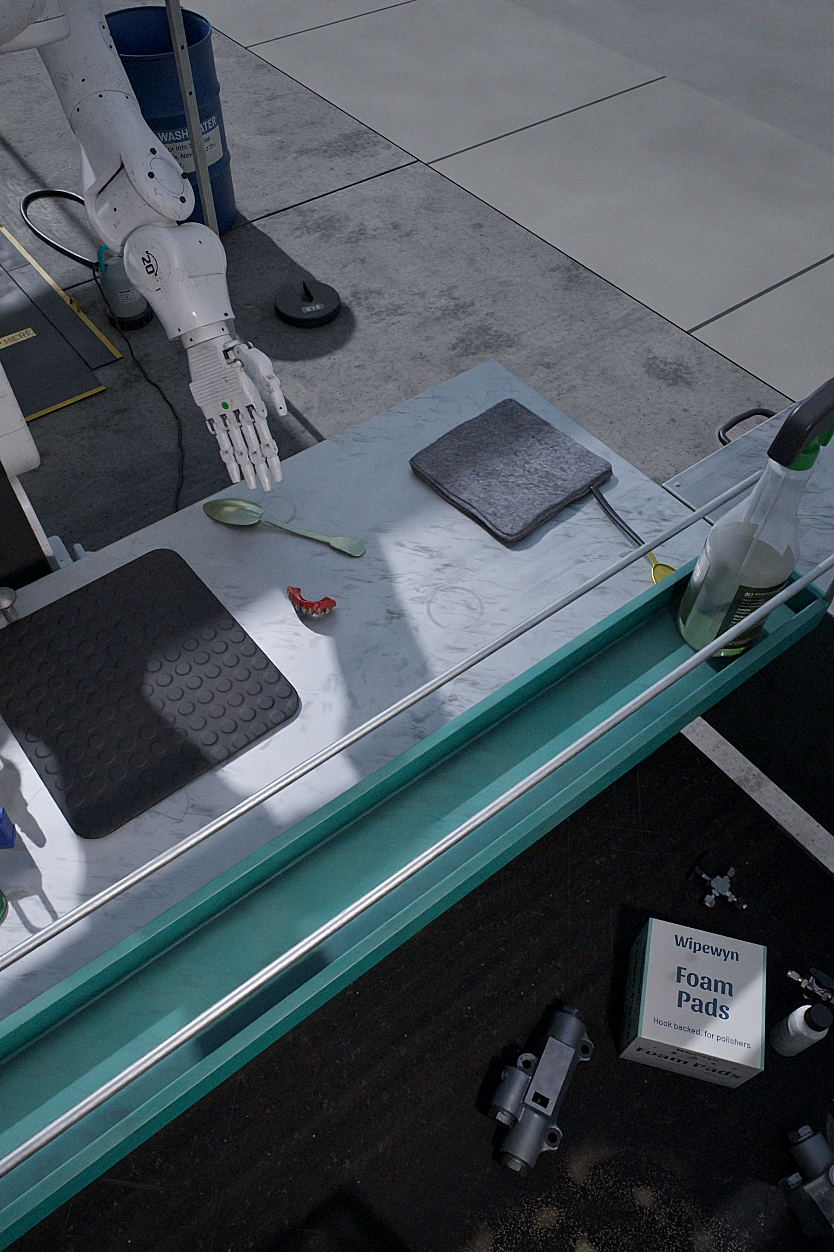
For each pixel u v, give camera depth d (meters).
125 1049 0.716
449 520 1.116
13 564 1.188
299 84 3.898
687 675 0.938
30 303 2.904
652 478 2.456
